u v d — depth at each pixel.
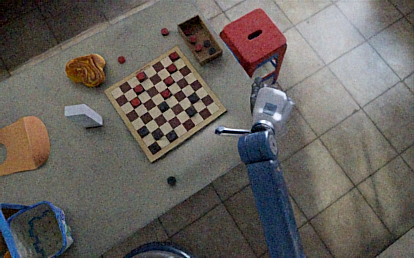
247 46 1.360
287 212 0.601
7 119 0.992
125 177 0.948
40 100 1.013
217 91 1.037
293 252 0.591
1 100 1.009
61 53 1.064
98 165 0.956
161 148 0.966
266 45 1.364
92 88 1.029
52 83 1.031
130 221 0.911
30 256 0.817
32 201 0.921
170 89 1.024
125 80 1.029
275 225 0.602
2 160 0.954
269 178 0.594
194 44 1.081
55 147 0.969
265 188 0.602
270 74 1.636
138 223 0.910
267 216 0.609
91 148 0.971
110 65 1.055
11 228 0.806
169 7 1.128
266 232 0.616
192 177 0.953
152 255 1.370
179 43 1.086
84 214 0.914
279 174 0.616
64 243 0.781
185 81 1.034
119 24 1.102
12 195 0.925
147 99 1.012
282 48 1.400
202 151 0.977
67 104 1.011
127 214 0.917
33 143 0.941
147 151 0.962
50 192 0.930
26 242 0.831
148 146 0.967
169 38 1.091
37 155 0.938
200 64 1.048
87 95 1.022
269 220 0.608
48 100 1.013
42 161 0.947
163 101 1.011
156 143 0.970
